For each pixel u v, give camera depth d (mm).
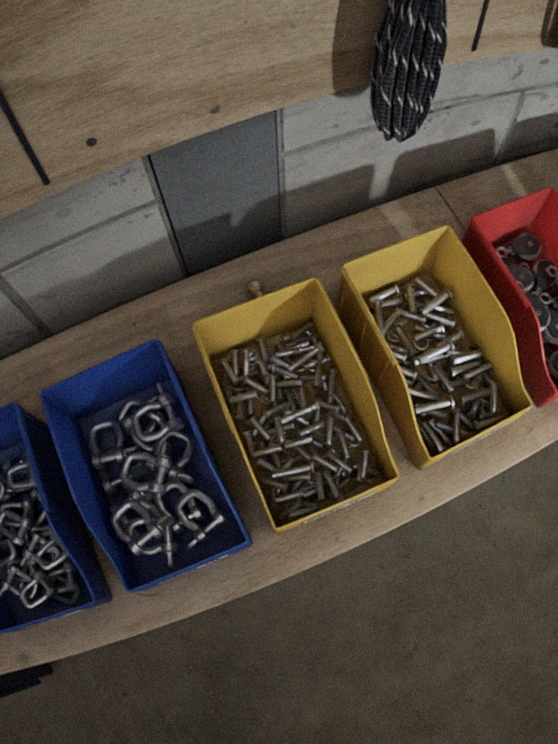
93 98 441
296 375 702
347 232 799
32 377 734
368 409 627
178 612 621
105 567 641
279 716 1171
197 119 521
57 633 609
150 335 750
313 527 655
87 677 1209
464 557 1299
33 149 460
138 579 631
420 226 801
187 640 1248
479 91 679
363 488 667
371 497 665
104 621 616
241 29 438
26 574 603
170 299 769
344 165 729
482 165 866
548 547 1293
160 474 619
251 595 1287
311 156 685
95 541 653
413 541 1321
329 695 1188
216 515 630
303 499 649
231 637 1250
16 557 632
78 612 620
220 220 732
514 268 727
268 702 1186
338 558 1314
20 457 690
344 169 737
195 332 619
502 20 529
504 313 616
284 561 641
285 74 511
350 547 645
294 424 698
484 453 678
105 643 606
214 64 465
